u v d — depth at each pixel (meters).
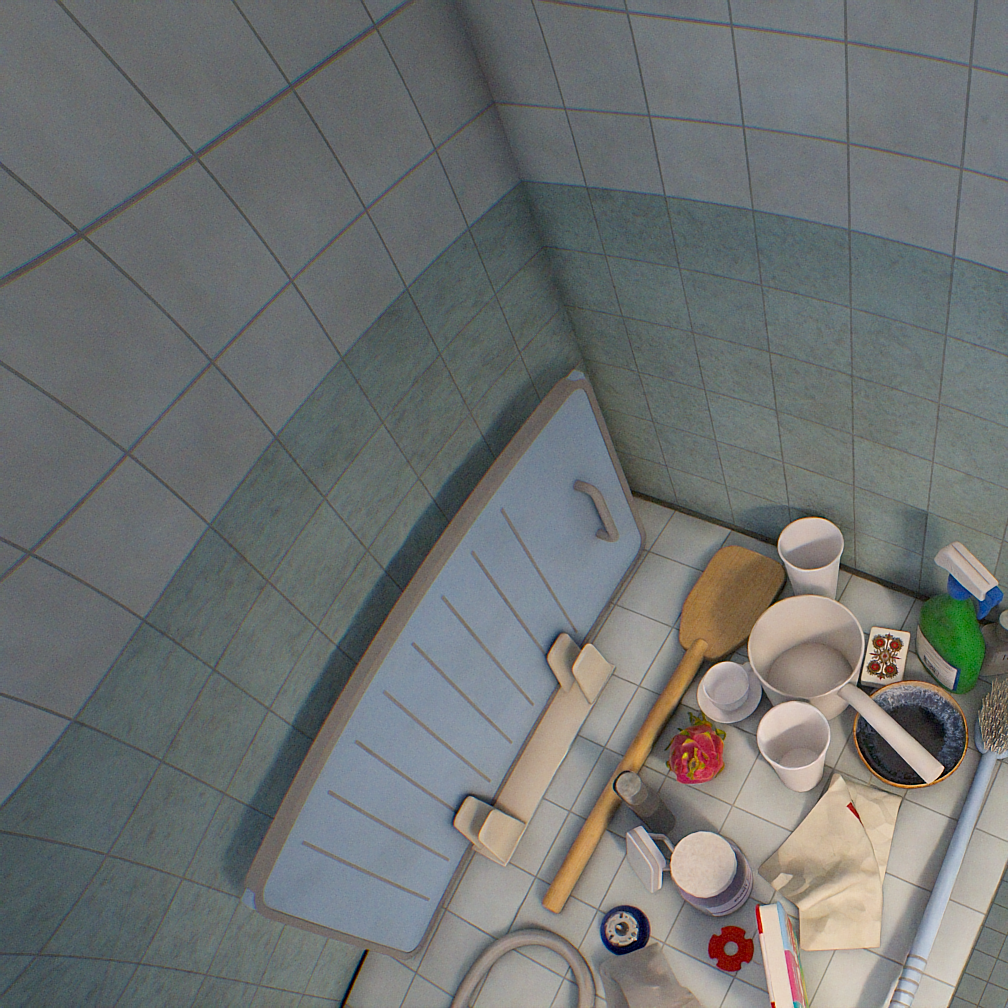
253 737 0.749
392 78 0.559
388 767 0.885
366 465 0.767
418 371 0.775
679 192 0.722
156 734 0.615
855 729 1.166
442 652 0.910
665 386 1.049
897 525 1.140
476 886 1.120
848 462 1.055
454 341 0.804
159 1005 0.701
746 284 0.823
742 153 0.652
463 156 0.664
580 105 0.640
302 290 0.580
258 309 0.549
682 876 1.004
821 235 0.723
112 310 0.458
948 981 1.086
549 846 1.142
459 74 0.610
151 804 0.632
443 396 0.833
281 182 0.518
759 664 1.167
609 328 0.972
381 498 0.813
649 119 0.638
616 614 1.265
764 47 0.534
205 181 0.476
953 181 0.609
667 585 1.282
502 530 0.928
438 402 0.830
